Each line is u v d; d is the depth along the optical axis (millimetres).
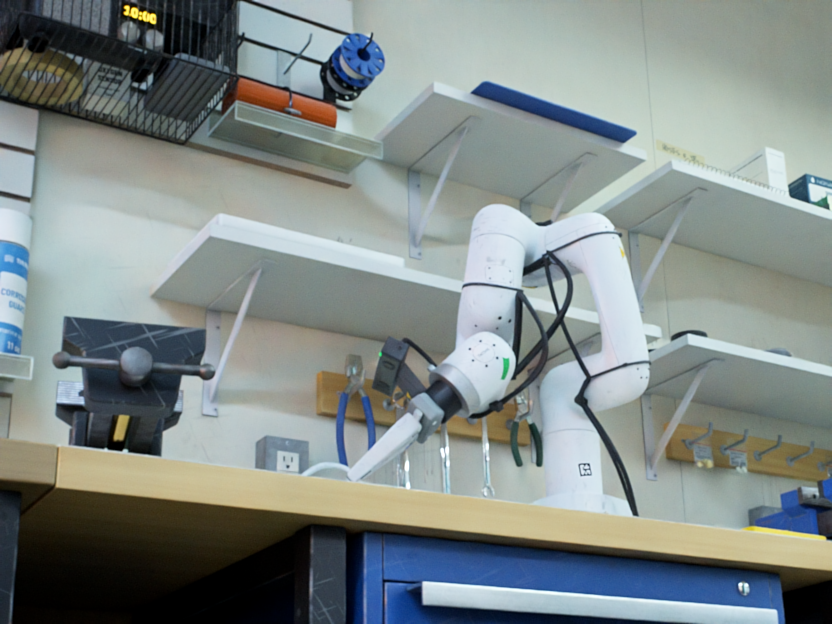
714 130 2808
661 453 2393
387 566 1335
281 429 1997
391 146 2213
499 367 1699
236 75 1838
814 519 1935
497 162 2282
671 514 2408
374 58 2130
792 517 1962
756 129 2893
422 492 1350
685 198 2434
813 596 1760
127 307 1911
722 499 2496
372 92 2295
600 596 1440
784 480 2611
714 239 2619
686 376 2368
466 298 1752
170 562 1451
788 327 2757
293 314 2023
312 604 1275
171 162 2023
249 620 1543
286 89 2079
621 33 2726
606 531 1476
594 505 1763
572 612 1410
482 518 1384
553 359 2253
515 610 1369
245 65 2133
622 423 2405
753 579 1629
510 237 1793
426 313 2042
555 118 2185
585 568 1482
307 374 2052
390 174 2264
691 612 1508
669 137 2717
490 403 1749
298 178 2151
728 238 2617
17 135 1871
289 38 2201
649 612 1472
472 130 2175
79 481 1148
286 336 2050
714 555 1561
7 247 1726
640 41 2754
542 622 1425
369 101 2285
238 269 1857
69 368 1834
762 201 2468
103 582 1542
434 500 1356
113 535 1316
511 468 2228
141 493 1177
